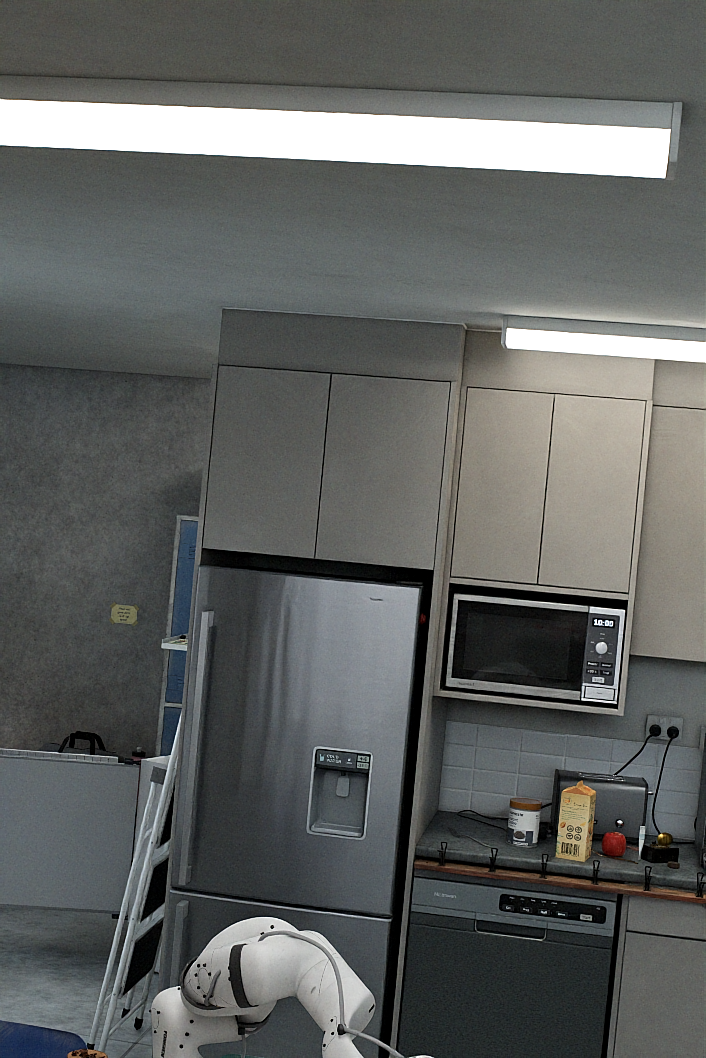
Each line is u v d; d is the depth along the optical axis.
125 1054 5.047
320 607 4.501
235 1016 2.465
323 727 4.499
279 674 4.521
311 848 4.505
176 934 4.519
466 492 4.604
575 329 4.220
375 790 4.479
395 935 4.651
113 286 4.390
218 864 4.555
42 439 7.456
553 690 4.566
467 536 4.603
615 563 4.529
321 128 2.141
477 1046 4.456
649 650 4.651
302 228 3.235
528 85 2.047
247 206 3.050
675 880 4.407
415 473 4.513
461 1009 4.464
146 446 7.368
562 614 4.562
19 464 7.476
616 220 2.863
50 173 2.895
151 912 5.001
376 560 4.532
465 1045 4.462
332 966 2.110
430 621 4.504
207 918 4.561
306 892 4.507
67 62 2.132
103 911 6.006
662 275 3.402
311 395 4.566
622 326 4.198
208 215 3.182
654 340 4.183
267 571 4.559
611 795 4.826
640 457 4.519
